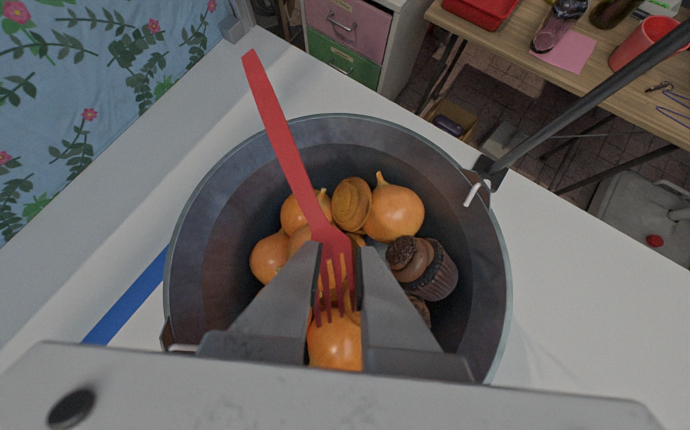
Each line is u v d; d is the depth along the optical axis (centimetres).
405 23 88.7
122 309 45.4
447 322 29.2
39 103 41.6
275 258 33.8
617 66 67.1
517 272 47.3
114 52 46.1
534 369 42.9
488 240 26.2
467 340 25.3
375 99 57.8
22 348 43.7
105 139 53.1
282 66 60.3
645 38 59.9
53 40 38.9
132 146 54.4
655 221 114.1
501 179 51.1
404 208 29.9
